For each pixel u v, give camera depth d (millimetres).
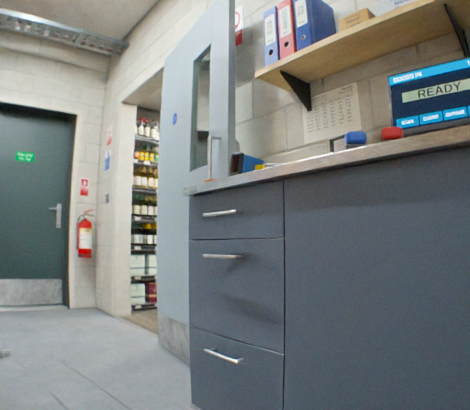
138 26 3207
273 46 1399
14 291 3100
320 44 1202
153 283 3627
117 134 3245
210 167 1586
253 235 974
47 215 3419
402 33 1063
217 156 1653
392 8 1048
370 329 682
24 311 2964
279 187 912
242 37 1902
